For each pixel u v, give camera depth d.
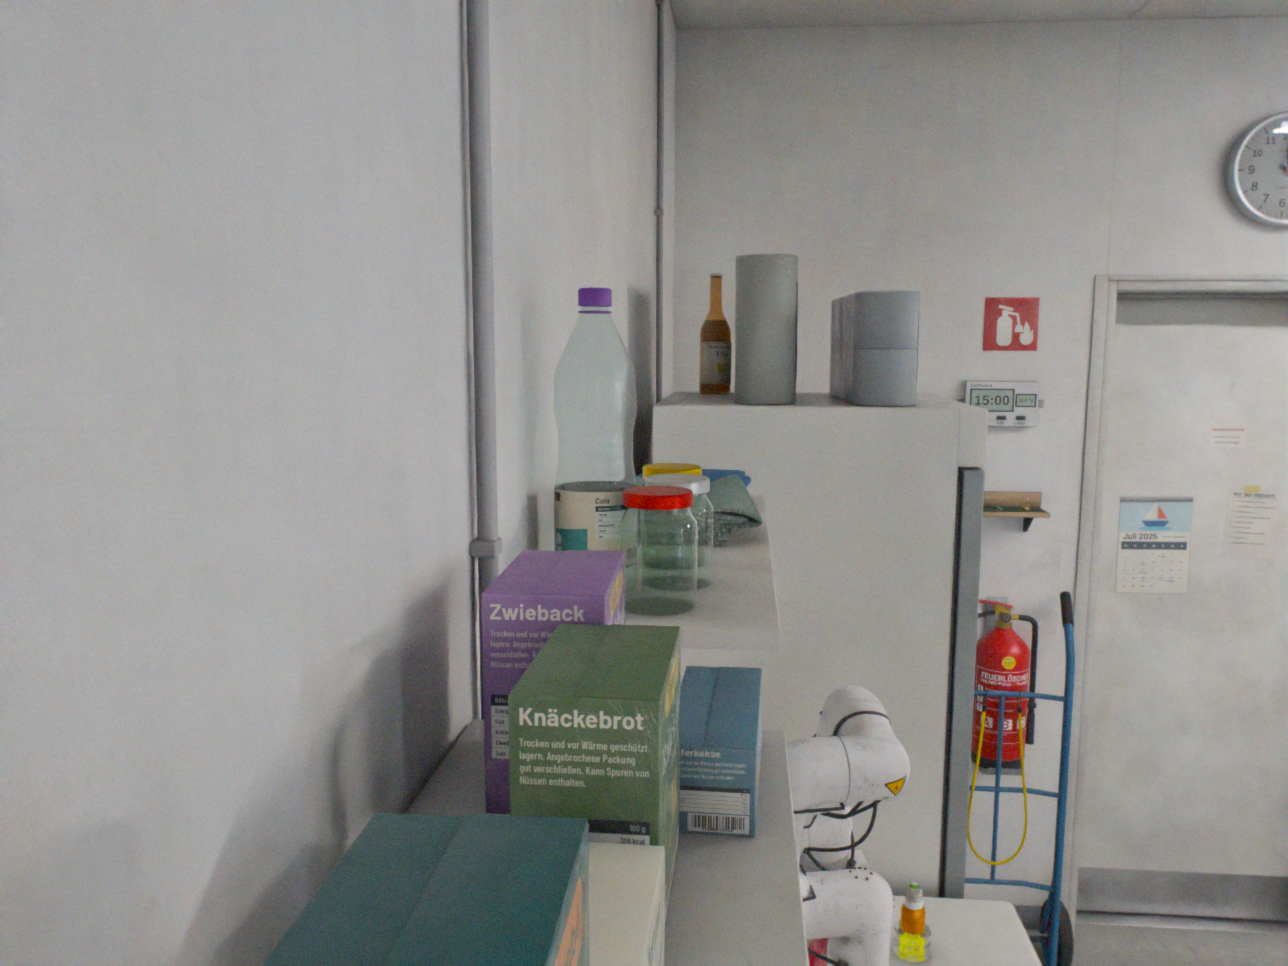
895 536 1.755
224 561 0.412
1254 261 2.802
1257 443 3.040
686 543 1.252
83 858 0.326
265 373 0.445
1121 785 3.220
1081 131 2.795
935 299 2.891
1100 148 2.797
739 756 0.591
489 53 0.818
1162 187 2.797
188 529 0.385
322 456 0.506
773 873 0.557
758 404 1.821
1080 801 3.056
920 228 2.868
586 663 0.507
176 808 0.380
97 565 0.331
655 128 2.280
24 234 0.295
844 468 1.747
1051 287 2.859
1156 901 3.262
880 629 1.780
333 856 0.528
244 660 0.430
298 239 0.475
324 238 0.505
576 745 0.462
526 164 0.961
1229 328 3.002
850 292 2.909
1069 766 3.038
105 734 0.337
